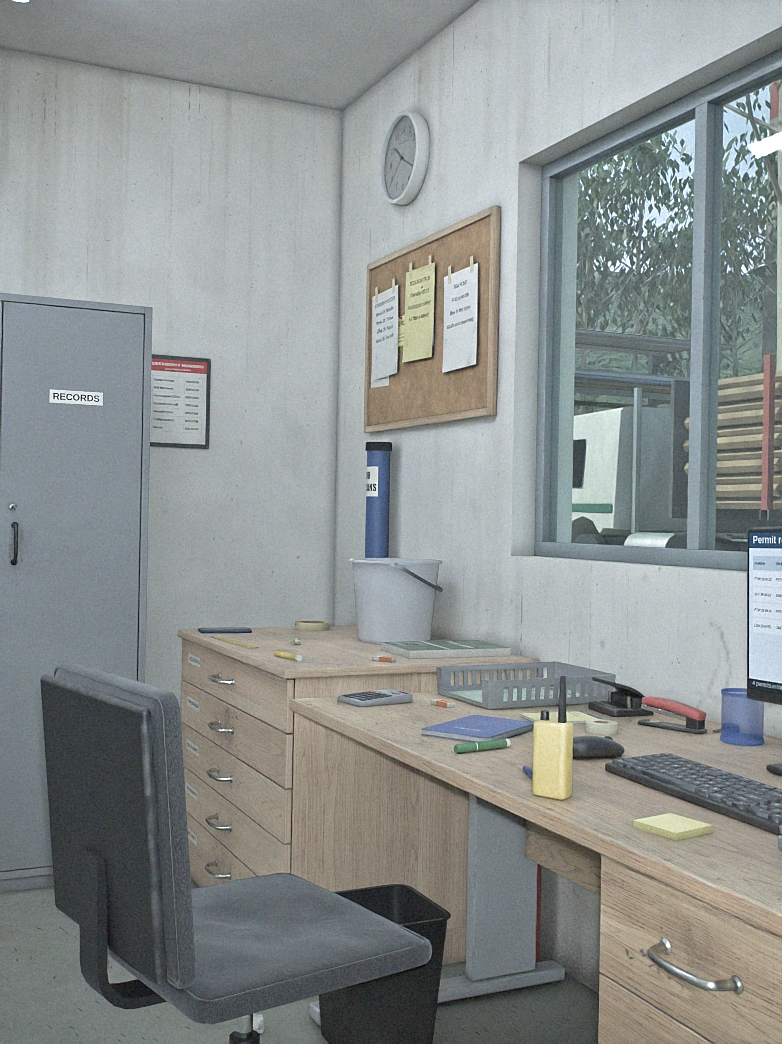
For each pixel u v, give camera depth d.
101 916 1.738
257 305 4.232
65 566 3.503
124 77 4.016
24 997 2.701
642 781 1.828
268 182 4.247
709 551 2.567
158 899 1.616
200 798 3.418
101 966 1.739
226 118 4.176
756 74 2.459
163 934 1.622
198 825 3.433
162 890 1.635
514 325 3.201
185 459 4.121
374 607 3.330
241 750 3.070
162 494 4.086
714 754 2.084
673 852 1.459
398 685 2.886
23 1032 2.520
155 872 1.613
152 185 4.062
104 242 3.991
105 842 1.733
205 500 4.153
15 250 3.864
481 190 3.385
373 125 4.106
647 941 1.469
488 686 2.519
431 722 2.355
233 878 3.113
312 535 4.333
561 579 2.967
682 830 1.527
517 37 3.215
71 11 3.547
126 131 4.021
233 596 4.202
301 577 4.315
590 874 2.553
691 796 1.715
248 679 3.027
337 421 4.363
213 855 3.287
